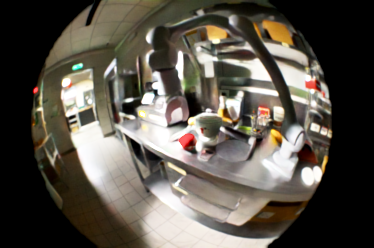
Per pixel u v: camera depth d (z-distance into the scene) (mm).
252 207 206
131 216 693
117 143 2281
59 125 1294
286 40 170
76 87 4431
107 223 474
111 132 2758
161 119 624
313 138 213
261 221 328
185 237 500
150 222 664
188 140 372
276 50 302
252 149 295
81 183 895
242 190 213
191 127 580
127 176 1311
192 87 728
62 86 1178
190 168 324
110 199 845
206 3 503
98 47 1660
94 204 657
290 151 185
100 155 1755
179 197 493
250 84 657
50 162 396
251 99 690
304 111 353
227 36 450
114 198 881
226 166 292
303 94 327
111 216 602
